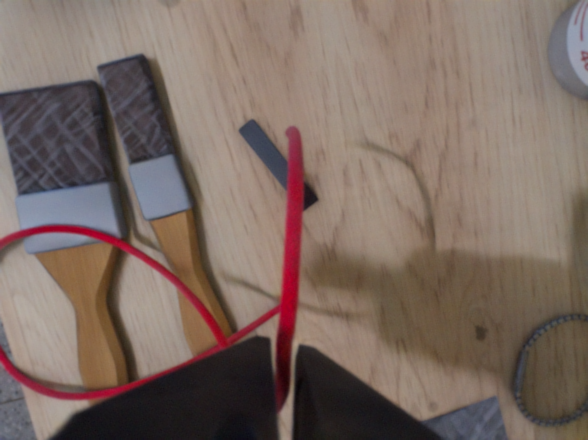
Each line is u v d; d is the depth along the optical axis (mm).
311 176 252
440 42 250
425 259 259
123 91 231
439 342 263
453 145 255
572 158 259
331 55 247
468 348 265
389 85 250
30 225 232
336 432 75
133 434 62
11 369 247
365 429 79
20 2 236
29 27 237
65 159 232
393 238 257
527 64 254
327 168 252
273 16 244
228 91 245
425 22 249
